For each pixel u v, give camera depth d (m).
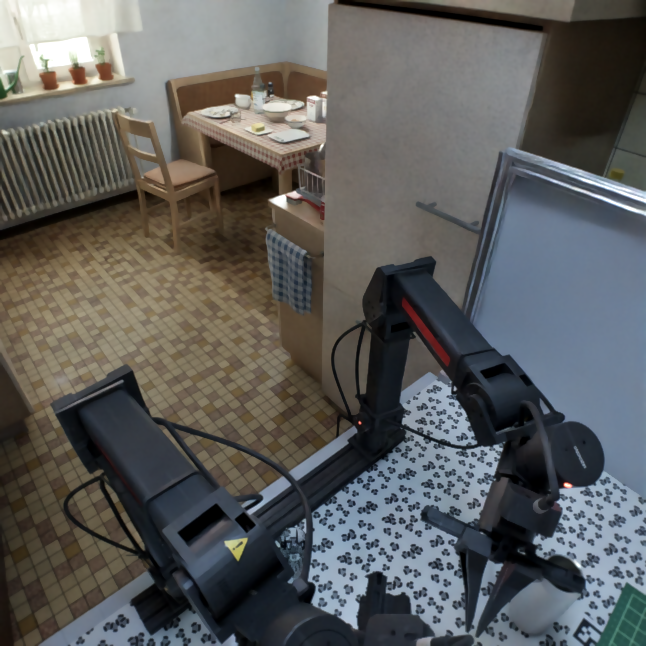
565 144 1.114
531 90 0.893
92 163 3.381
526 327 0.976
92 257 3.155
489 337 1.065
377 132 1.228
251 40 3.855
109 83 3.269
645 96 1.239
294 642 0.292
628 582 0.791
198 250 3.236
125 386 0.484
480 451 1.007
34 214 3.415
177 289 2.877
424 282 0.645
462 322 0.591
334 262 1.617
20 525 1.696
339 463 0.946
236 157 3.755
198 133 3.310
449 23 0.951
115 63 3.399
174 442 2.006
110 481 0.532
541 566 0.454
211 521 0.387
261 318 2.669
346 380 1.887
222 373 2.330
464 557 0.497
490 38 0.902
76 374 2.307
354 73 1.201
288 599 0.331
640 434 0.871
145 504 0.381
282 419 2.114
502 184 0.850
